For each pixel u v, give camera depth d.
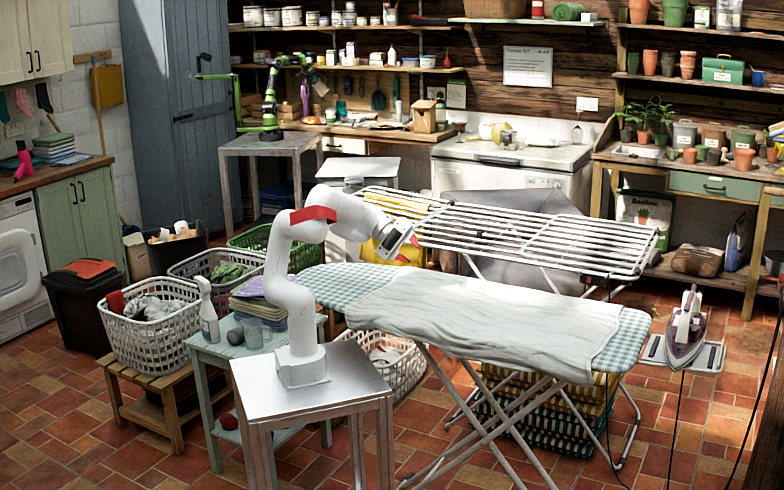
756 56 3.869
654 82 4.253
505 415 2.215
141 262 4.614
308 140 4.653
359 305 2.080
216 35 5.024
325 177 3.695
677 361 1.672
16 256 3.717
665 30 4.105
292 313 1.897
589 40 4.366
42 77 4.281
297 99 5.542
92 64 4.403
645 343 3.658
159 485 2.637
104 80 4.663
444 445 2.890
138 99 4.909
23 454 2.781
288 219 1.905
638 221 4.341
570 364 1.736
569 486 2.596
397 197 3.241
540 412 2.780
